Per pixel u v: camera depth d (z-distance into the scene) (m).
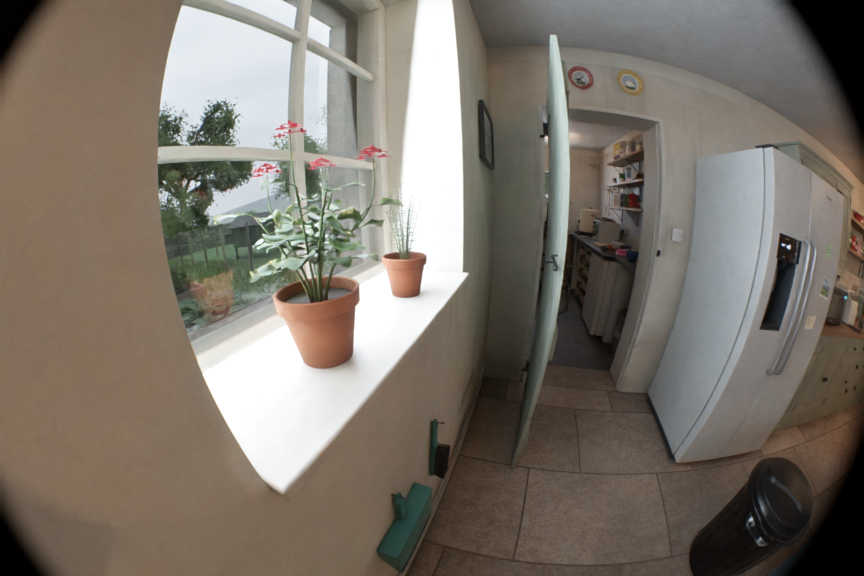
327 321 0.347
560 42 1.021
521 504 0.959
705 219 0.894
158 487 0.089
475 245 1.071
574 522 0.785
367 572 0.384
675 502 0.627
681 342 1.114
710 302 0.857
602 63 1.002
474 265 1.091
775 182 0.308
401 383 0.479
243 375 0.350
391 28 0.673
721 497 0.457
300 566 0.205
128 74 0.055
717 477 0.585
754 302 0.505
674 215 1.129
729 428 0.615
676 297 1.253
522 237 1.609
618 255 2.159
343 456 0.310
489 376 2.015
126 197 0.083
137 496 0.071
